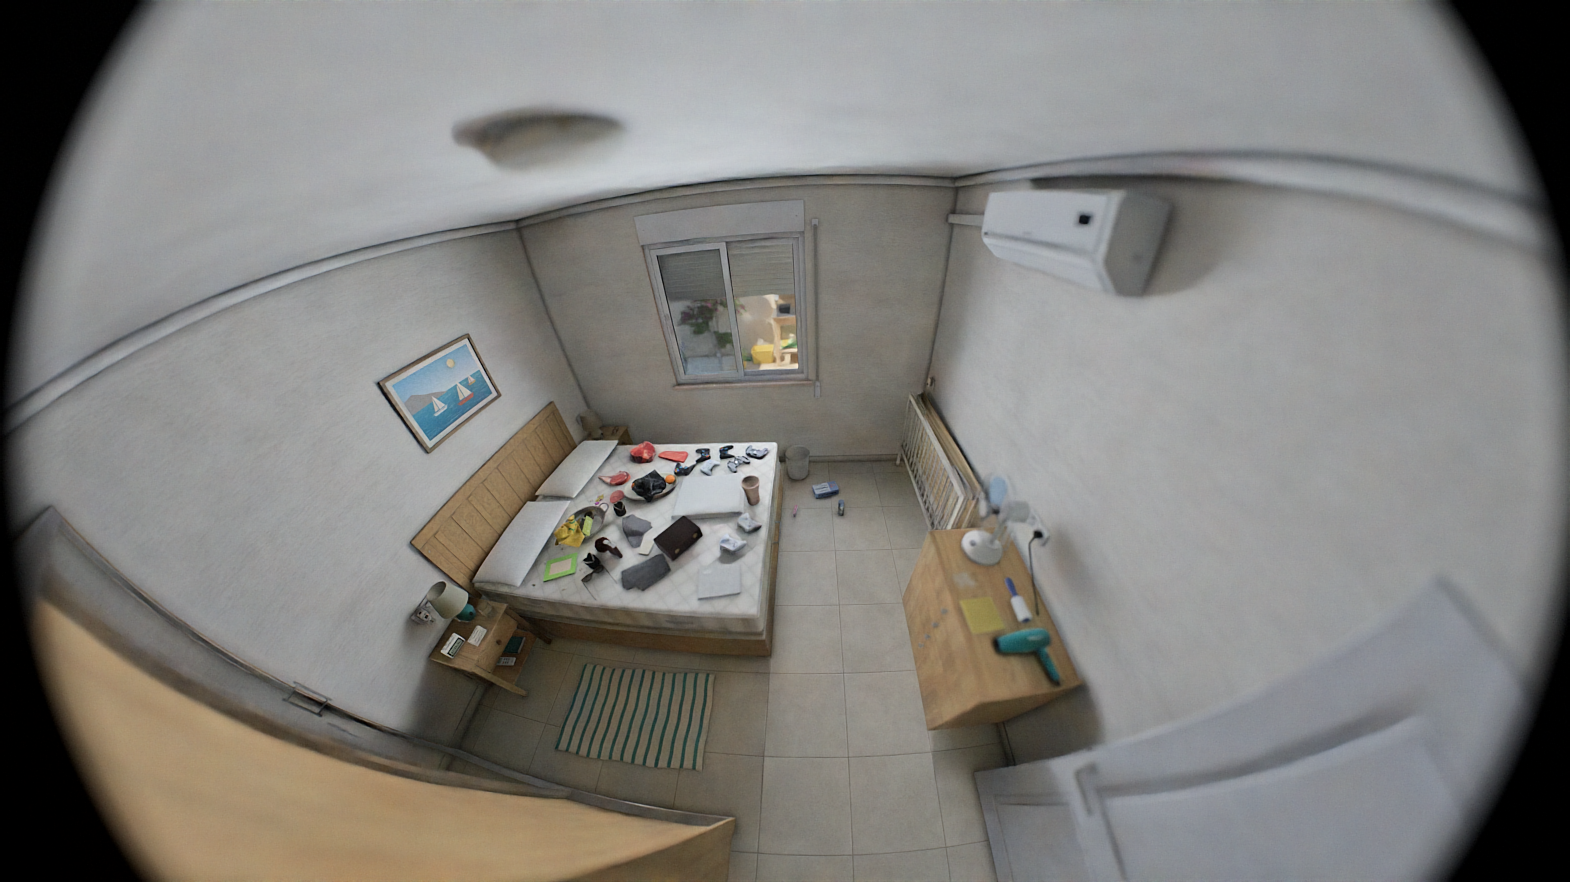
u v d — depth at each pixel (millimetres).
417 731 1108
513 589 1630
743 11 259
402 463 1317
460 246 1575
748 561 1805
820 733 1534
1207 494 610
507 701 1569
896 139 921
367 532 1104
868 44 342
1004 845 936
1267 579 437
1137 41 207
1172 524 709
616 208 1985
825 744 1488
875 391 2870
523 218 1938
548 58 275
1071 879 569
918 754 1410
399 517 1280
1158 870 351
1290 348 398
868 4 249
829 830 1164
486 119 382
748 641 1721
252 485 631
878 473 3197
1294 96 151
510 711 1525
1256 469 487
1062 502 1189
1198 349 622
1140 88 309
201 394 448
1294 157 277
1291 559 392
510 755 1329
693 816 1179
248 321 590
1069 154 827
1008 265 1471
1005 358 1583
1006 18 240
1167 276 681
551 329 2485
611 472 2467
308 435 862
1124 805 514
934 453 2503
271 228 340
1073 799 689
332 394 964
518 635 1796
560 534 1828
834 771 1380
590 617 1692
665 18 253
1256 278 447
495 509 1915
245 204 211
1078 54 276
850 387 2852
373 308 1122
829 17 278
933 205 1962
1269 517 451
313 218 427
